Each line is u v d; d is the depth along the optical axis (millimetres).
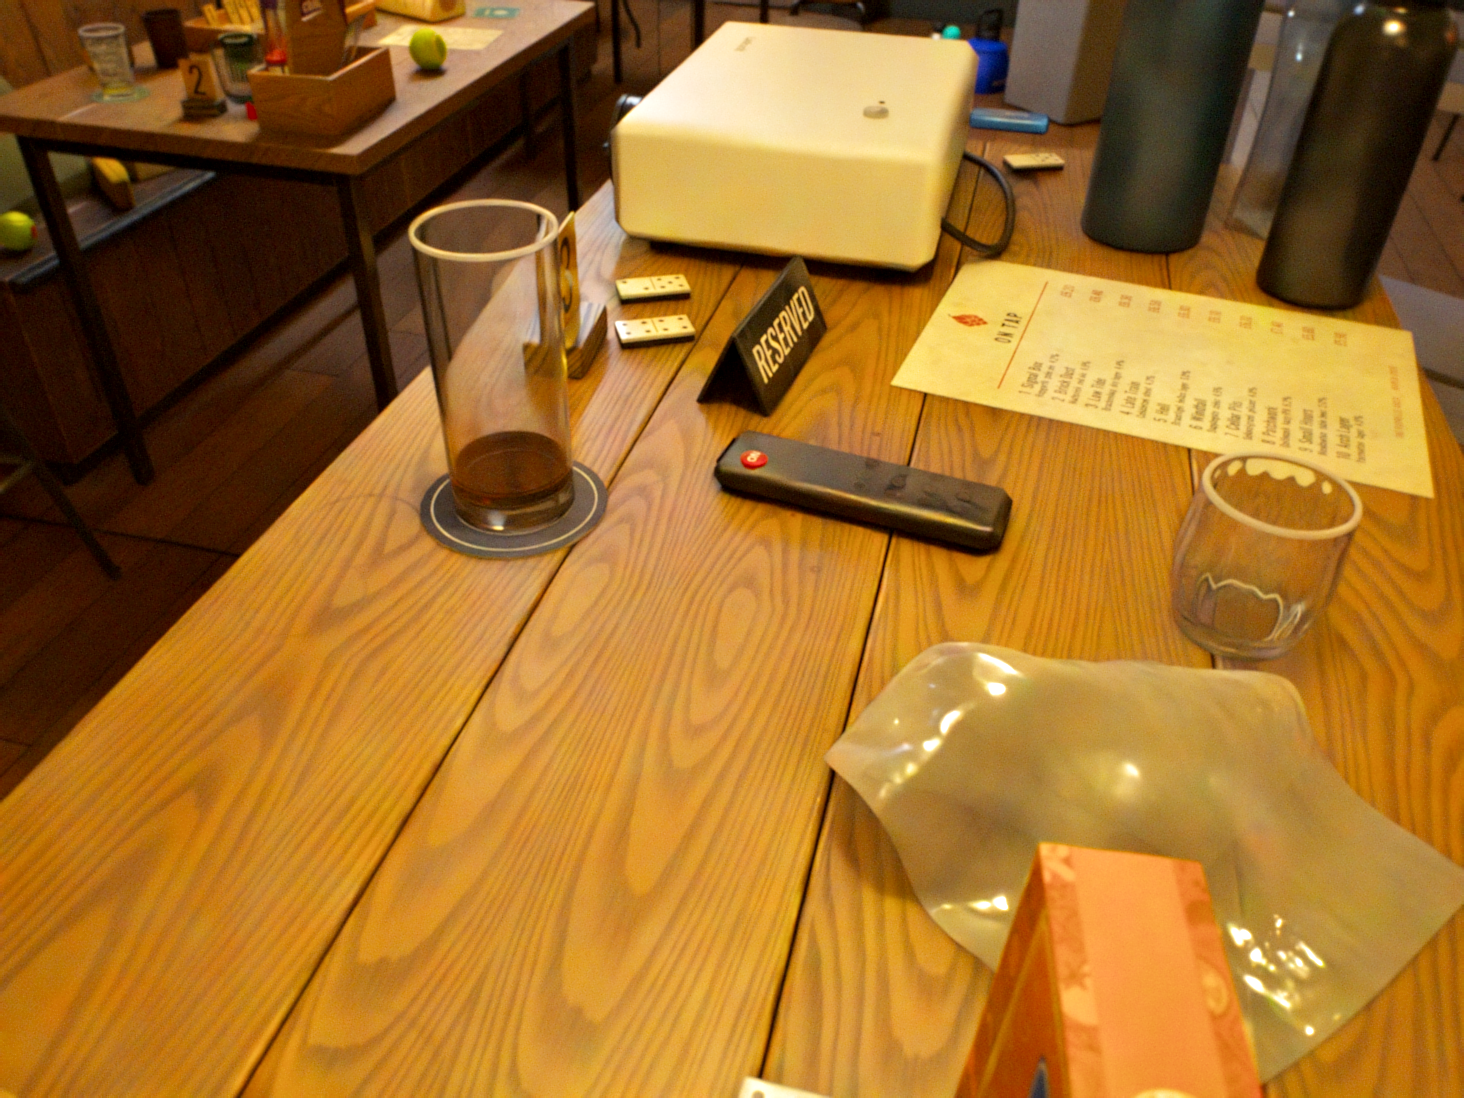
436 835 425
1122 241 864
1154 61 791
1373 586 553
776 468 594
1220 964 243
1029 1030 257
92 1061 355
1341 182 742
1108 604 538
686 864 417
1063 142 4186
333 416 2581
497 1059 358
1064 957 243
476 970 382
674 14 5617
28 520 2245
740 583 546
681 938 393
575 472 615
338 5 1867
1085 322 770
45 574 2122
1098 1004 235
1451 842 431
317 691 483
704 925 397
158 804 434
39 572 2124
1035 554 568
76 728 464
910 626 523
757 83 859
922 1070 357
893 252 790
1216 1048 228
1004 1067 277
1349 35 708
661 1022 368
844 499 579
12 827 425
